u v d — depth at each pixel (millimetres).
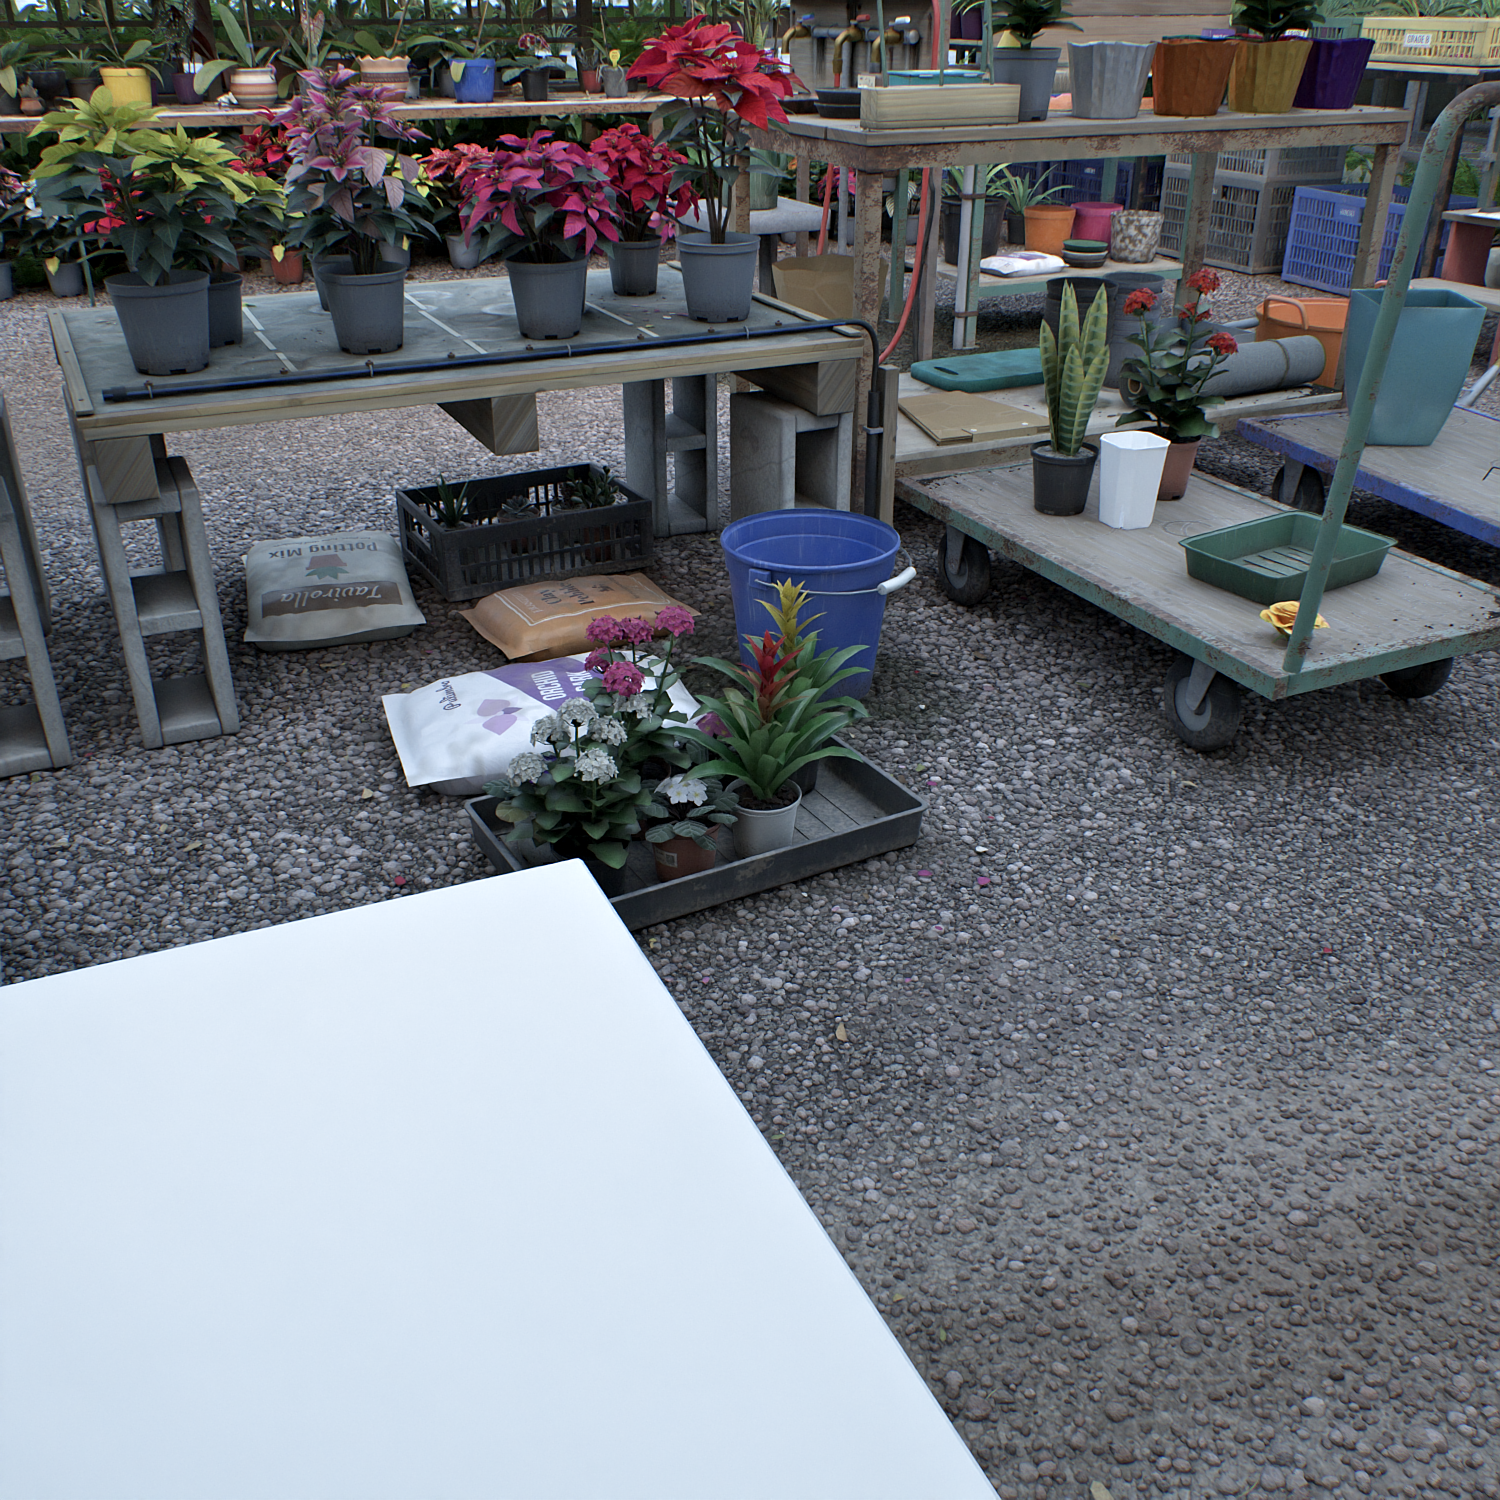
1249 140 2906
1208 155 3537
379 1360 327
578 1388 320
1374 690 2428
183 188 2189
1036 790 2125
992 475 2804
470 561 2792
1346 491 1849
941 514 2651
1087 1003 1682
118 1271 349
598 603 2566
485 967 458
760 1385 321
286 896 1878
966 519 2580
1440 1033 1636
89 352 2319
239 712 2345
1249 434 3132
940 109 2641
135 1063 417
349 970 456
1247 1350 1255
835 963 1752
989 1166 1448
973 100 2662
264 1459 305
